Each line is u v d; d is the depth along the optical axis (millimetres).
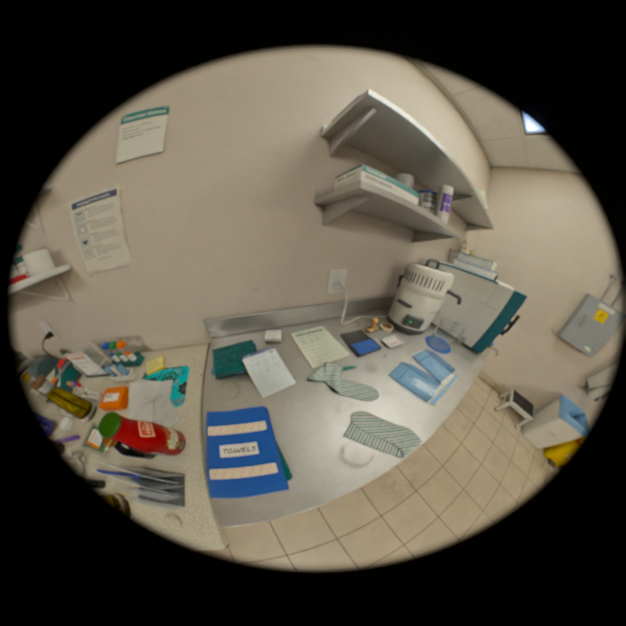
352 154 304
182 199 233
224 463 123
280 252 451
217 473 103
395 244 618
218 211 300
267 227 386
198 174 210
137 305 316
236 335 540
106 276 214
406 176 334
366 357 488
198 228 303
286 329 608
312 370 427
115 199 125
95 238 142
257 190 305
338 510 269
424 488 313
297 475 155
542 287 516
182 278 358
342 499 339
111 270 217
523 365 674
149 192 173
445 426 724
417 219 369
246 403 300
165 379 324
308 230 441
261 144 214
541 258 470
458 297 444
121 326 307
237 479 103
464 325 535
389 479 434
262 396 325
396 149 246
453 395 314
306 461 186
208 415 199
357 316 747
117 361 279
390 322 694
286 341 540
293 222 406
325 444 225
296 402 323
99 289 212
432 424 244
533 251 522
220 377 356
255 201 324
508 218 623
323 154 285
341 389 365
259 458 146
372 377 408
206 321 460
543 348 507
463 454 451
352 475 156
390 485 392
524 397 567
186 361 417
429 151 204
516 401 554
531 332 637
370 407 314
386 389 365
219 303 462
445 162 226
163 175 165
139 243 236
